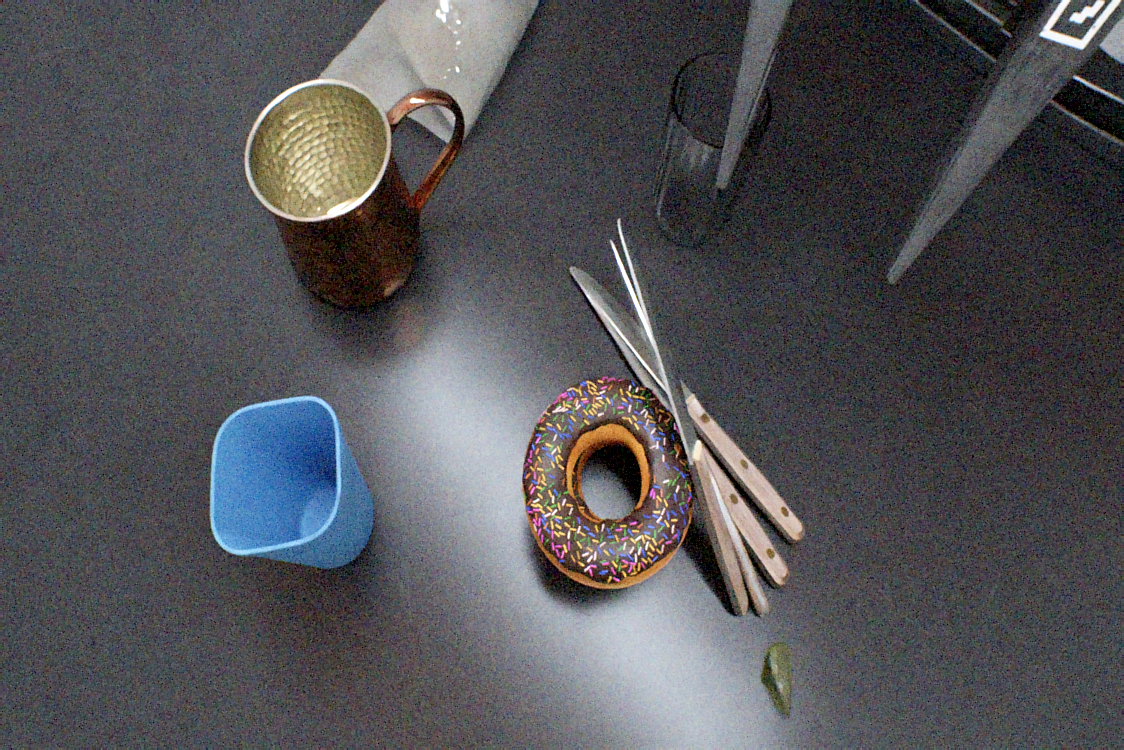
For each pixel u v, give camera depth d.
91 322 0.439
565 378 0.439
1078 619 0.398
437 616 0.385
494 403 0.431
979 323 0.465
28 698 0.363
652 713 0.371
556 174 0.495
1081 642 0.393
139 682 0.366
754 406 0.437
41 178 0.476
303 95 0.394
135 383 0.426
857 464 0.426
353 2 0.545
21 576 0.383
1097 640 0.394
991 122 0.264
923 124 0.525
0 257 0.453
